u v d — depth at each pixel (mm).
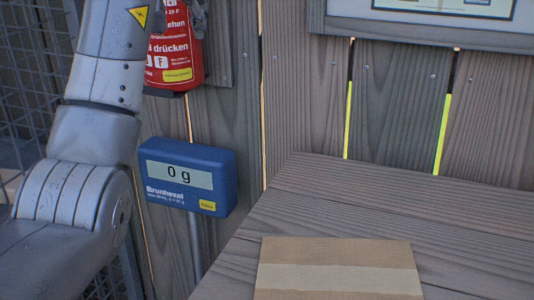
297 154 978
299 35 914
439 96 878
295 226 790
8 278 340
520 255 728
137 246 1371
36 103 1244
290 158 965
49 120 1257
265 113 1020
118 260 1431
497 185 918
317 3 845
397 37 825
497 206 829
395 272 695
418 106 900
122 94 488
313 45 914
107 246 448
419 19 811
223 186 1018
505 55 807
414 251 738
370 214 814
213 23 948
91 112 470
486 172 914
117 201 465
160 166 1048
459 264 714
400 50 863
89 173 459
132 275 1372
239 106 1036
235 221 1197
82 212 438
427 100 889
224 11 929
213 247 1267
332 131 985
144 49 510
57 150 472
